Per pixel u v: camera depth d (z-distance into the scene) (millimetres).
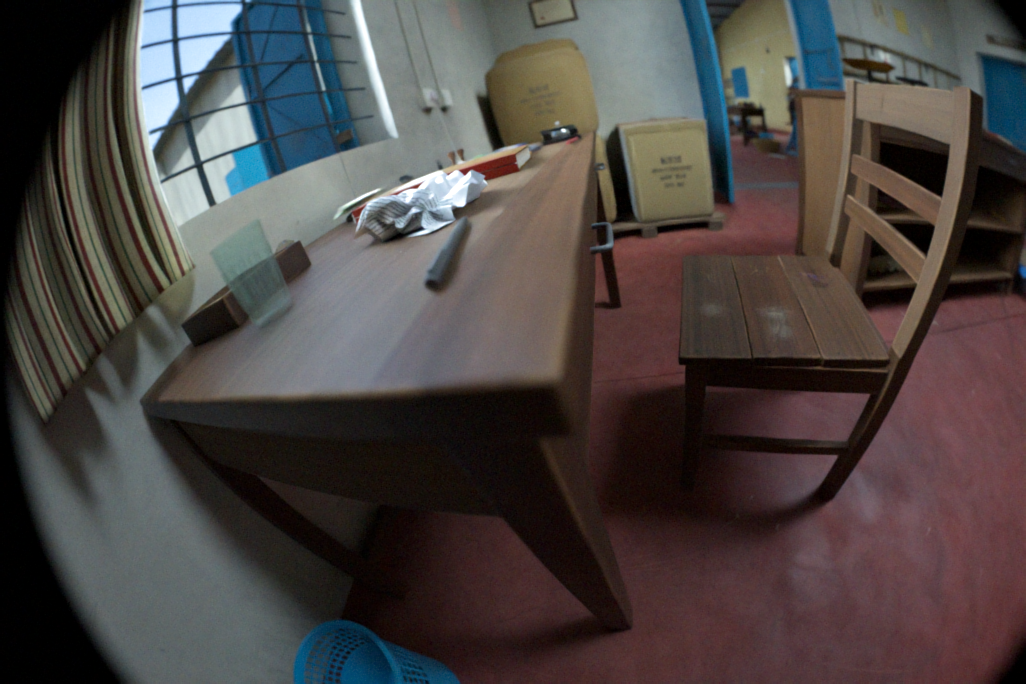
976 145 147
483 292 158
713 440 663
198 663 147
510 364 110
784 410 898
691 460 710
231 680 186
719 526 696
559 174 390
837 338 478
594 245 554
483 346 122
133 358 241
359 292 213
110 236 161
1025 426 371
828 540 561
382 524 708
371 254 300
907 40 1172
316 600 492
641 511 787
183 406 174
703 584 596
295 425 141
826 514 613
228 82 1994
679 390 1078
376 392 116
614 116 2498
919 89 215
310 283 294
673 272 1700
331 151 1017
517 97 1693
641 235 2188
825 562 523
